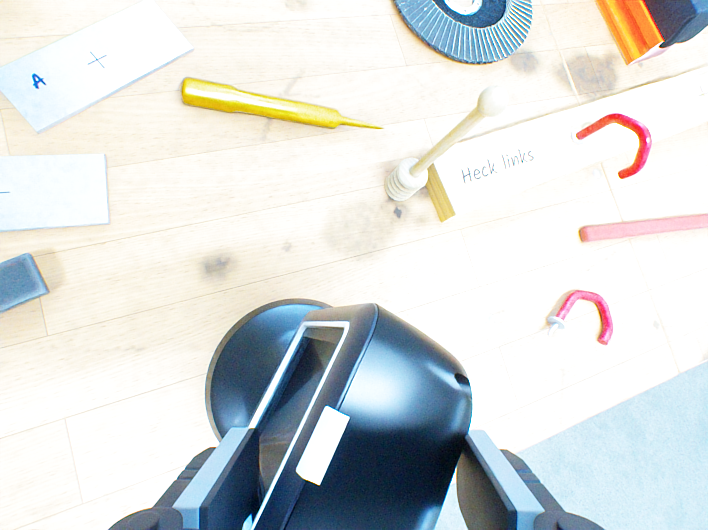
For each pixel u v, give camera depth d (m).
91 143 0.217
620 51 0.342
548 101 0.310
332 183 0.250
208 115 0.237
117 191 0.216
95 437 0.193
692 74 0.331
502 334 0.262
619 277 0.297
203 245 0.222
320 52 0.265
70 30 0.224
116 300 0.206
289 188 0.242
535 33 0.320
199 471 0.083
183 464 0.200
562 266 0.285
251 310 0.223
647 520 1.294
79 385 0.195
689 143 0.344
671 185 0.329
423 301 0.252
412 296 0.250
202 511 0.071
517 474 0.082
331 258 0.241
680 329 0.303
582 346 0.277
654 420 1.373
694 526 1.338
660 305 0.303
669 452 1.366
